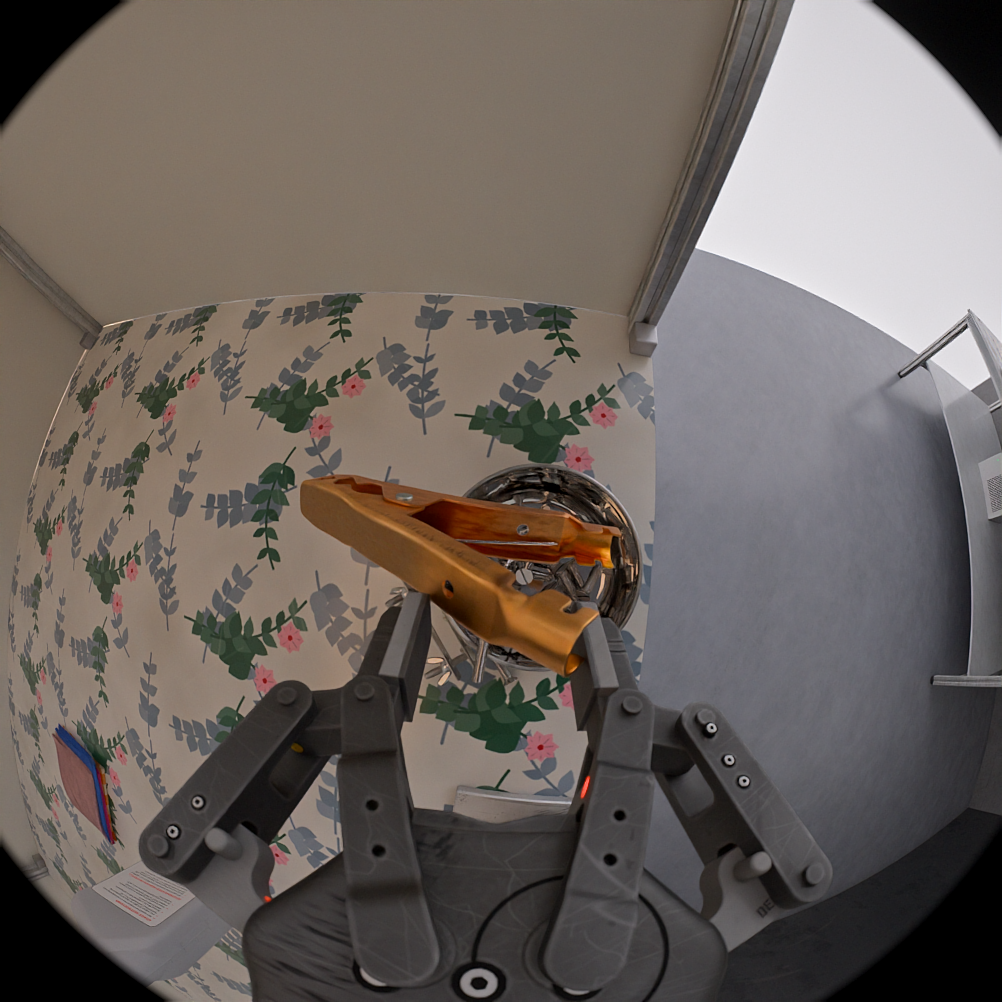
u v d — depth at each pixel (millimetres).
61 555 331
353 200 300
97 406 413
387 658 88
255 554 339
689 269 1550
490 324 418
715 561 1125
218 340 431
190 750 266
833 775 817
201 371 415
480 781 273
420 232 342
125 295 404
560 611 91
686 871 763
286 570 334
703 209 232
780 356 1392
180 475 367
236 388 402
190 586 326
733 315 1459
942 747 710
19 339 283
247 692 294
